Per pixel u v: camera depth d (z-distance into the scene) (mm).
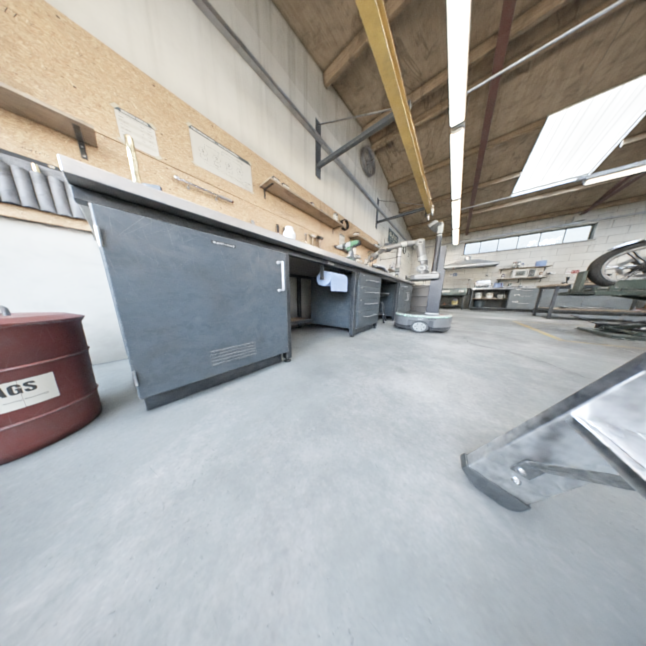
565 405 251
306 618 198
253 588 218
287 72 1538
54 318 416
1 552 247
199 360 594
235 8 1178
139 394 487
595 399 227
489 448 314
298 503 308
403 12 1471
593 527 278
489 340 1487
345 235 2593
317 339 1486
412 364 946
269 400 611
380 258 3944
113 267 418
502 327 2141
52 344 415
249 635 188
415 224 5094
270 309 795
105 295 916
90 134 744
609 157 2729
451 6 938
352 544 257
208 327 601
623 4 1437
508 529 275
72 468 367
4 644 182
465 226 4957
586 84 1970
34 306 765
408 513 294
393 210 4151
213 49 1118
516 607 206
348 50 1659
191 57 1043
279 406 578
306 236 1928
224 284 622
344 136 2294
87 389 491
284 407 573
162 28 939
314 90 1800
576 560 243
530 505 307
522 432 280
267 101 1436
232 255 630
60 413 433
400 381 755
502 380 769
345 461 387
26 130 682
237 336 689
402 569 234
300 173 1811
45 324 400
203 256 560
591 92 2030
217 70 1150
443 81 1956
